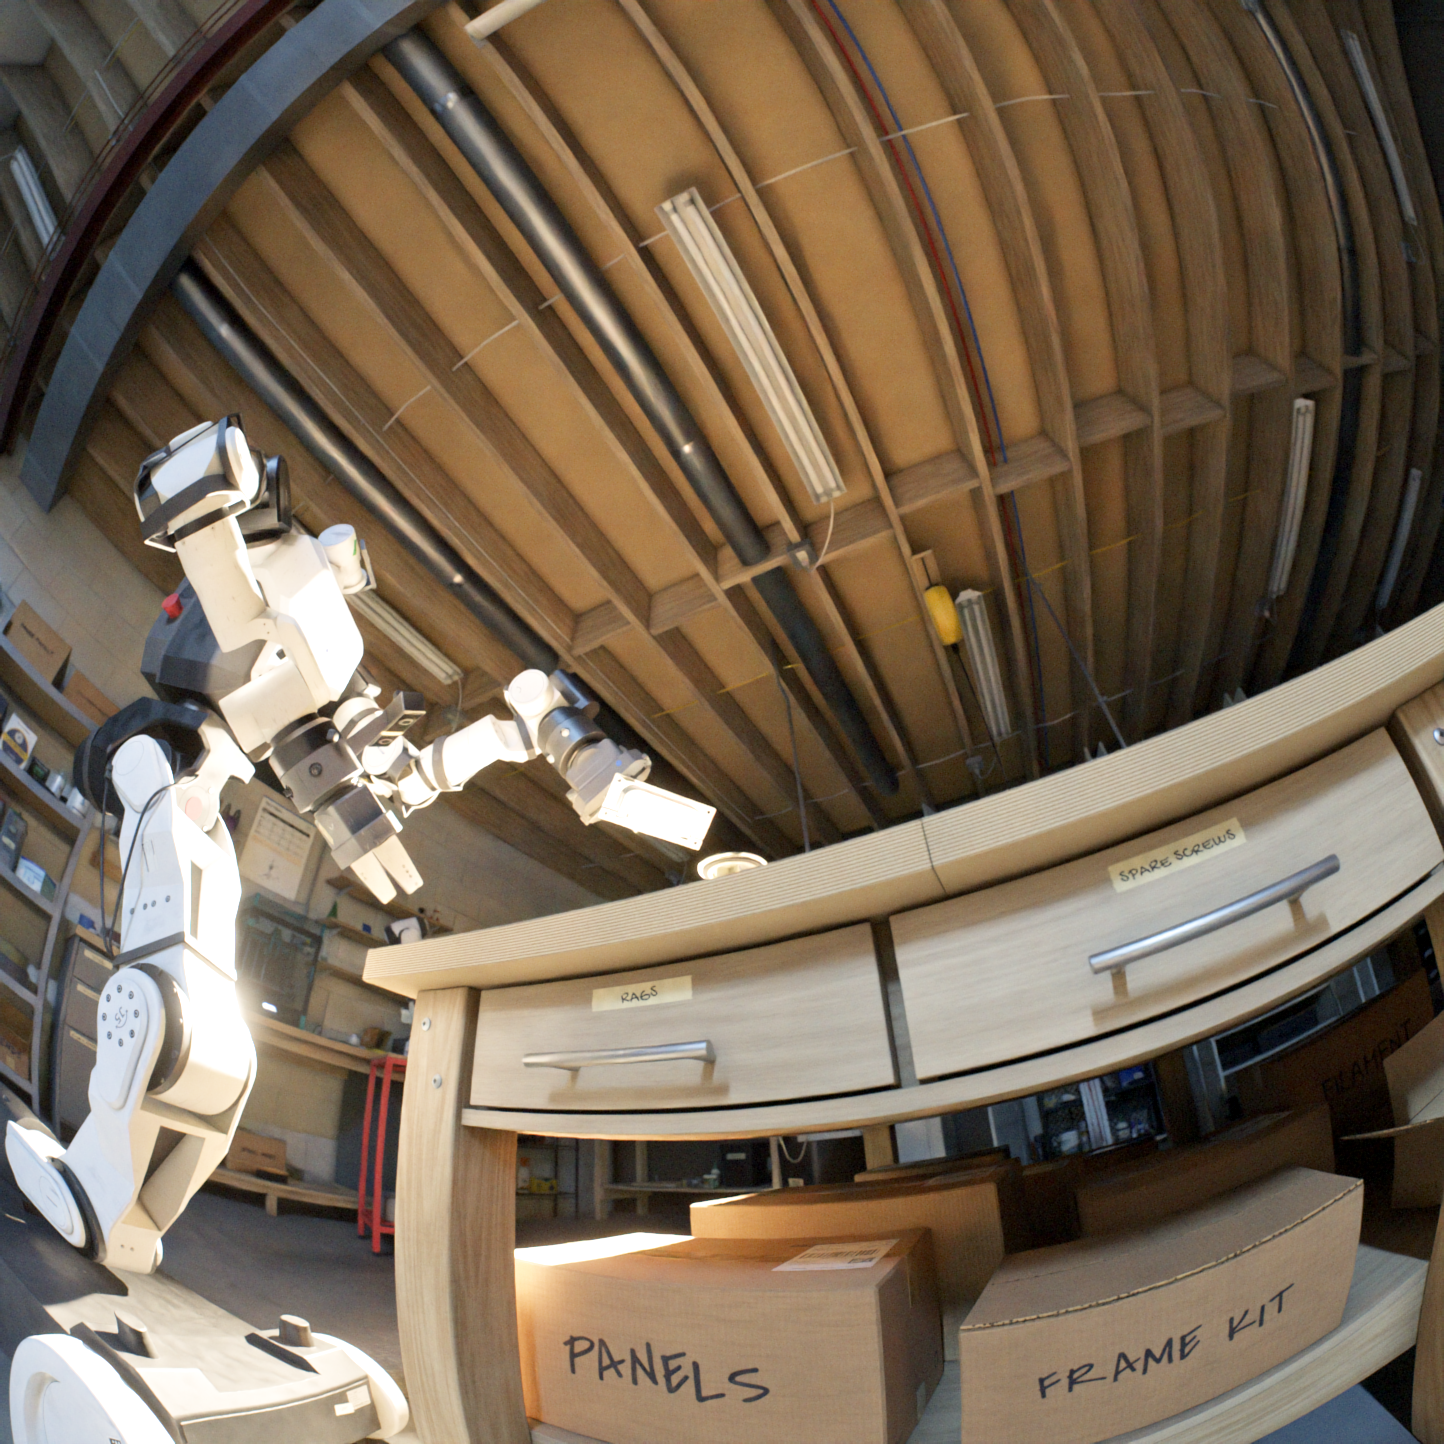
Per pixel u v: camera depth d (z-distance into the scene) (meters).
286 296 1.556
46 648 1.398
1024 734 3.744
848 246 1.729
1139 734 3.620
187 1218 0.851
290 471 1.934
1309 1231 0.170
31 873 1.171
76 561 1.800
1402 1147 0.214
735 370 2.089
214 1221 0.979
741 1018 0.404
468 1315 0.333
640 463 2.155
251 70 0.552
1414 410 1.709
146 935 0.422
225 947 0.519
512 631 2.727
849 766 3.966
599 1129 0.400
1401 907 0.216
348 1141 2.218
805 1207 0.665
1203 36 0.581
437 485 2.228
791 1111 0.354
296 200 1.159
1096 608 3.101
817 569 2.555
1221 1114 1.867
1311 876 0.236
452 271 1.675
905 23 1.051
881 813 4.602
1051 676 3.537
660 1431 0.278
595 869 5.044
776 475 2.441
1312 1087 0.652
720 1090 0.378
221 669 0.623
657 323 1.927
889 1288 0.356
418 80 0.963
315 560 0.751
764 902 0.398
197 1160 0.349
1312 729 0.276
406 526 2.232
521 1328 0.386
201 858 0.564
